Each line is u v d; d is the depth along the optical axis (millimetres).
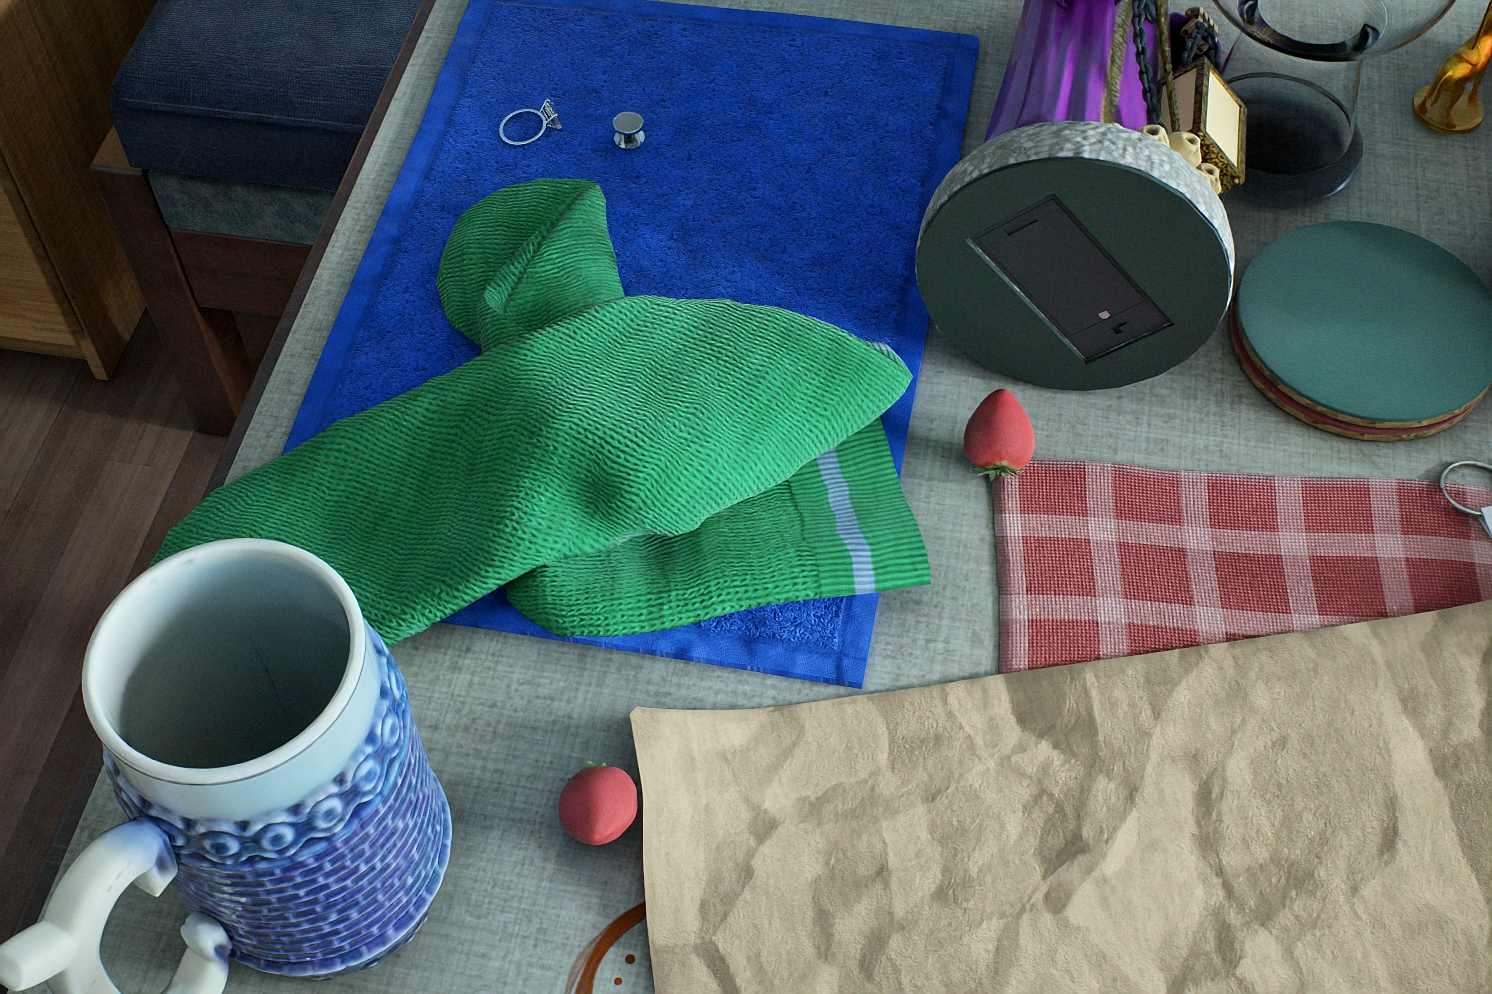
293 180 1274
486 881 533
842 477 602
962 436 627
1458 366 626
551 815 545
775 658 572
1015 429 600
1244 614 582
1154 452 621
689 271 670
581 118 719
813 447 590
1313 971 510
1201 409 632
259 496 602
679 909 522
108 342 1602
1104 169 559
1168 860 531
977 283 606
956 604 587
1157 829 537
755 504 595
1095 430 627
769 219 685
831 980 511
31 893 534
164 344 1479
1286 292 647
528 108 723
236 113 1230
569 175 701
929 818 540
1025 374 634
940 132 710
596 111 722
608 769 531
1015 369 633
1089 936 517
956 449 624
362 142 720
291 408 640
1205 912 521
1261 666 568
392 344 651
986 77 735
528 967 517
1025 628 580
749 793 545
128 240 1378
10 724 1410
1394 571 590
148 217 1352
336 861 450
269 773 412
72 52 1468
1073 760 550
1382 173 699
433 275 671
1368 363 627
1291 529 600
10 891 1327
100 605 1474
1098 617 582
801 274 668
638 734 543
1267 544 597
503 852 538
